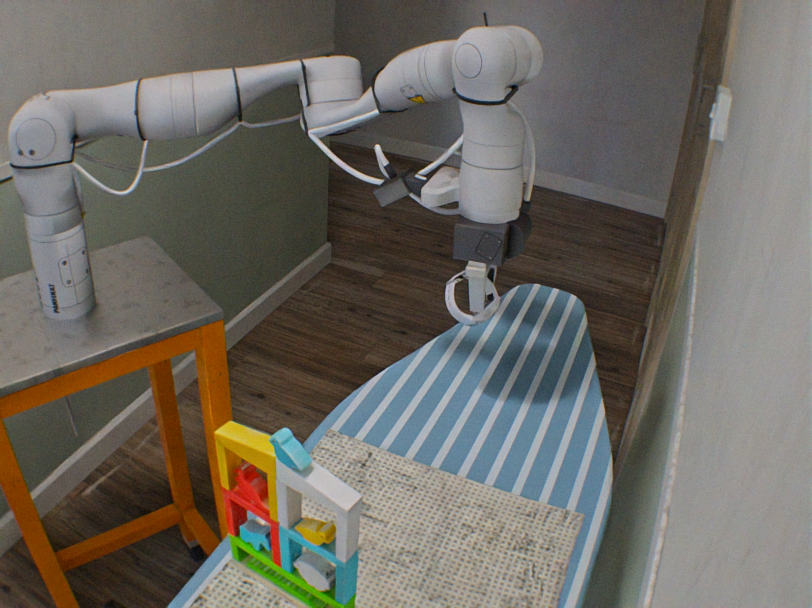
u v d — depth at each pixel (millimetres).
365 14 3999
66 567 1352
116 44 1546
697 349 810
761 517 305
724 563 344
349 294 2828
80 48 1439
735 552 330
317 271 2960
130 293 1040
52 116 813
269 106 2289
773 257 462
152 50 1676
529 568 679
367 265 3048
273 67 903
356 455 816
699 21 3206
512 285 2980
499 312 1118
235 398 2217
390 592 647
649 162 3692
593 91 3650
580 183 3917
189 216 2051
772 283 446
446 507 752
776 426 334
